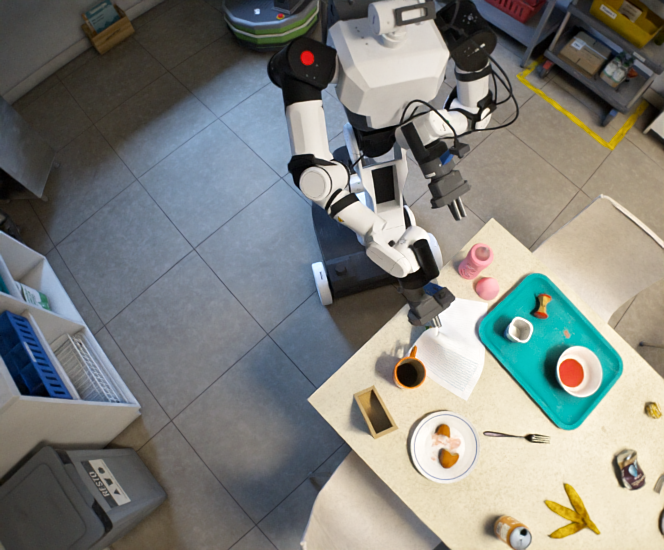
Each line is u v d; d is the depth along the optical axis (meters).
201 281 1.974
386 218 1.371
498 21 2.366
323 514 1.183
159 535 1.567
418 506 0.979
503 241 1.235
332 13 0.939
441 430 1.023
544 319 1.144
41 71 2.446
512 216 2.087
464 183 1.045
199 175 2.187
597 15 1.926
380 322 1.899
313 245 2.036
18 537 1.019
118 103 2.392
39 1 2.112
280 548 1.558
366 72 0.855
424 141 0.993
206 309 1.925
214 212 2.106
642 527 0.931
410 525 1.233
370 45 0.855
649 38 1.783
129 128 2.316
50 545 1.019
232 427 1.736
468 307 1.162
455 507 0.976
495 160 2.210
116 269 1.999
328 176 0.897
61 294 1.848
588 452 1.013
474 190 2.142
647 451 1.005
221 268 1.997
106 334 1.881
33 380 1.312
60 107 2.401
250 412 1.760
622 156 2.231
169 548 1.548
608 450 1.012
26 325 1.357
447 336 1.067
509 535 0.856
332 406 1.072
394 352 1.121
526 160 2.211
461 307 1.162
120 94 2.419
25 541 1.016
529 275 1.173
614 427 1.034
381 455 1.027
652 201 2.124
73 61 2.554
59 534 1.033
